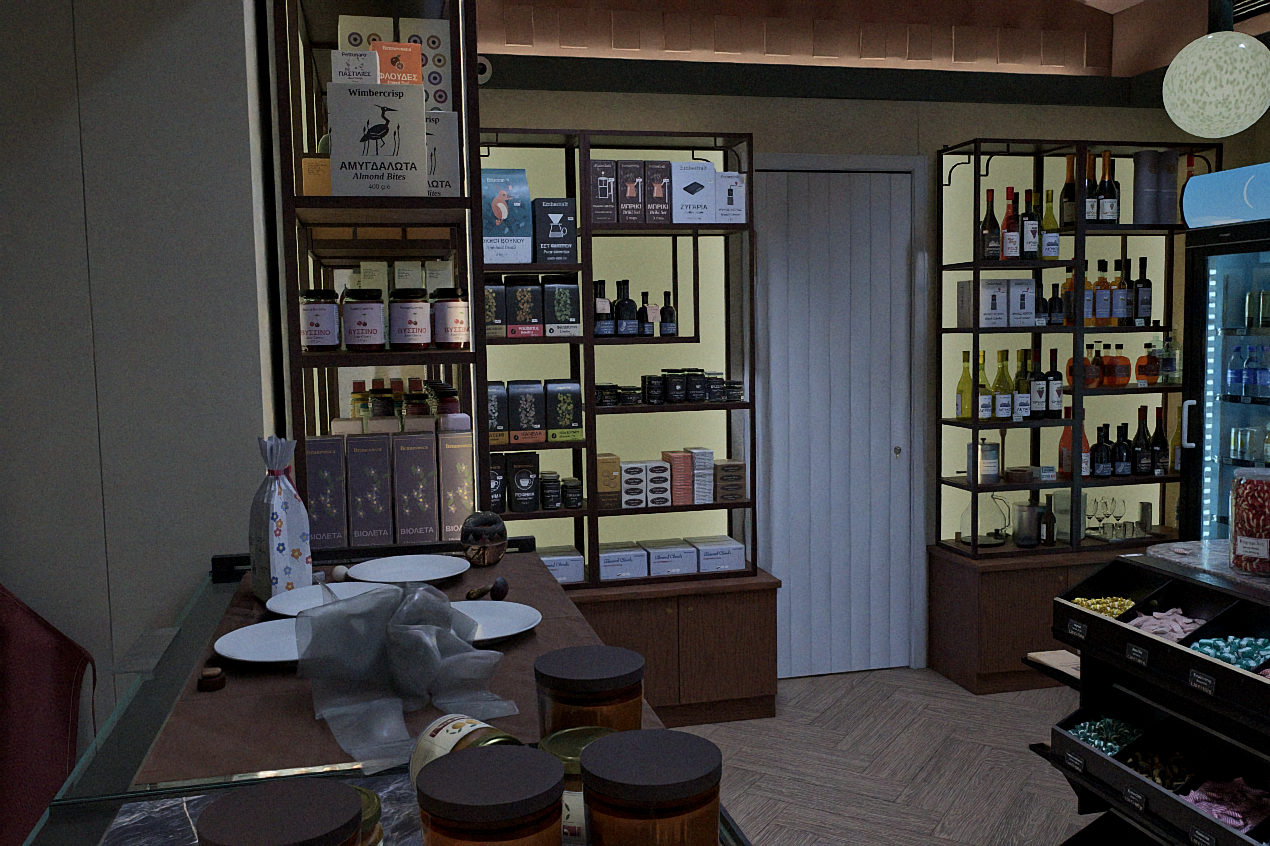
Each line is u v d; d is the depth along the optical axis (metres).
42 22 1.656
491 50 4.657
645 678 4.216
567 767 0.766
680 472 4.287
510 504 4.177
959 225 4.805
